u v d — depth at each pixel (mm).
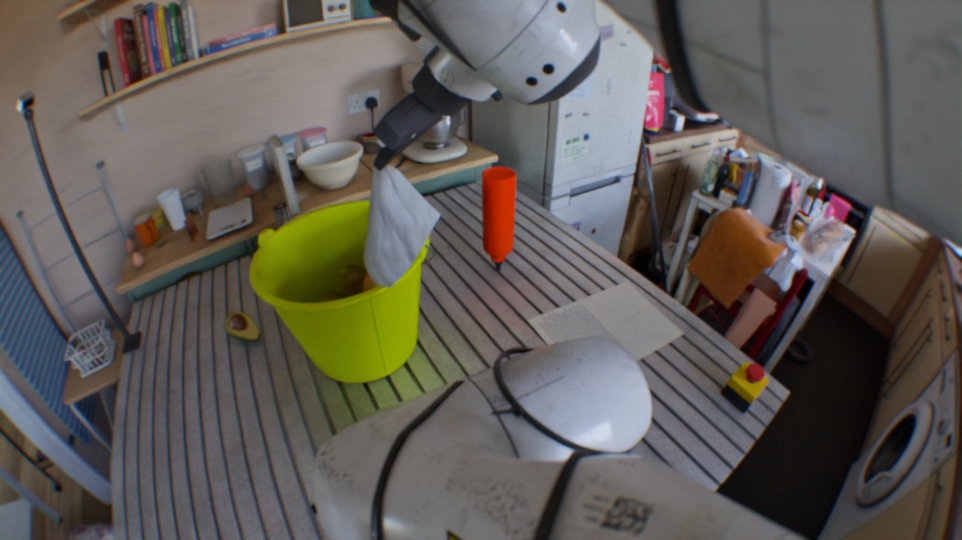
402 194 494
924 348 993
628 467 139
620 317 857
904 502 528
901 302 1608
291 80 1268
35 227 782
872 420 1318
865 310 1922
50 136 702
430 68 346
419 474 174
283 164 1019
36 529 656
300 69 1265
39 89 576
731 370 722
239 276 986
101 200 980
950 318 811
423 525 158
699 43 75
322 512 188
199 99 1080
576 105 1327
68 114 726
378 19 1146
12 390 558
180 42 801
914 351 1111
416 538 159
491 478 154
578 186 1573
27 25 390
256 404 668
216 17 949
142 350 730
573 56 226
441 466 172
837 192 1879
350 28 1282
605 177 1645
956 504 269
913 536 382
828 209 1501
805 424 1425
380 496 175
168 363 714
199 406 639
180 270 989
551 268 999
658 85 1679
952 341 717
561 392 234
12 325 600
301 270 750
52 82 611
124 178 1016
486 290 931
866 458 1036
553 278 967
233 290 923
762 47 58
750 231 1215
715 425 626
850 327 1911
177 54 816
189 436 575
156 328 795
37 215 774
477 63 239
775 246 1161
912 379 981
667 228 2372
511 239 919
